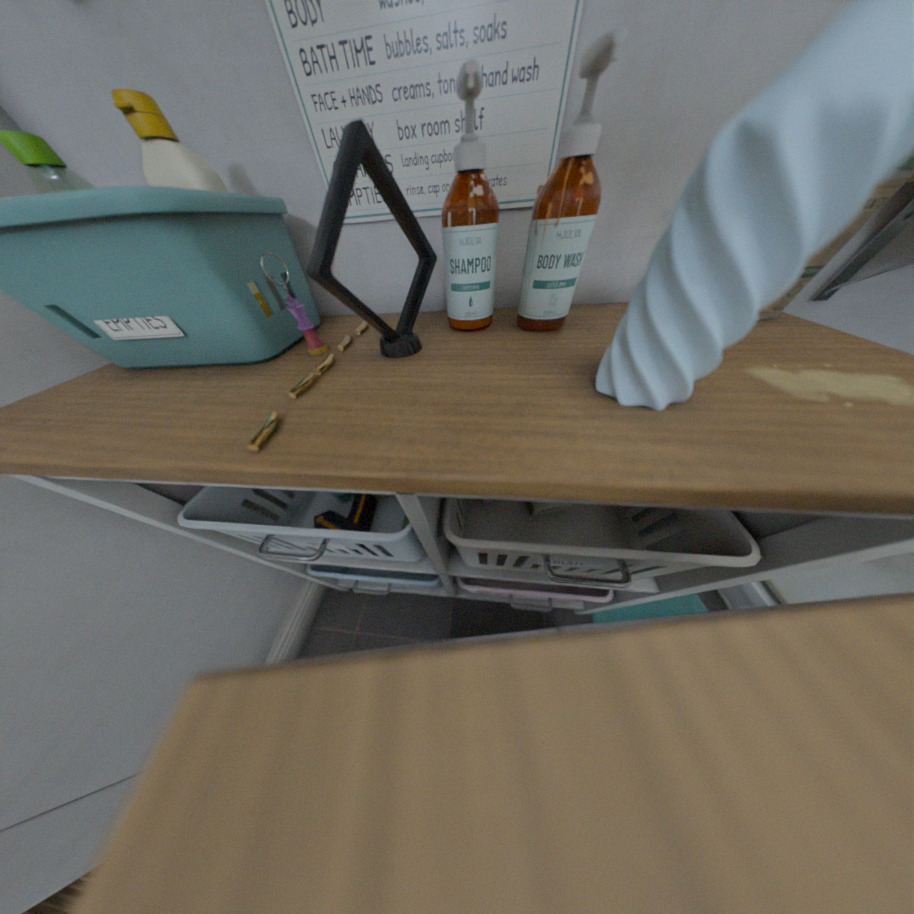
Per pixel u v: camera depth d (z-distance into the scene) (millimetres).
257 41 213
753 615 69
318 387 217
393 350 247
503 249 311
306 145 257
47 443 181
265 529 306
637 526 422
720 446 135
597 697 59
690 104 218
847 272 295
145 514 308
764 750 51
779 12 184
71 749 313
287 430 173
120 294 204
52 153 208
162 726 405
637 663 62
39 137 202
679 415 157
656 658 63
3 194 258
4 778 268
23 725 279
